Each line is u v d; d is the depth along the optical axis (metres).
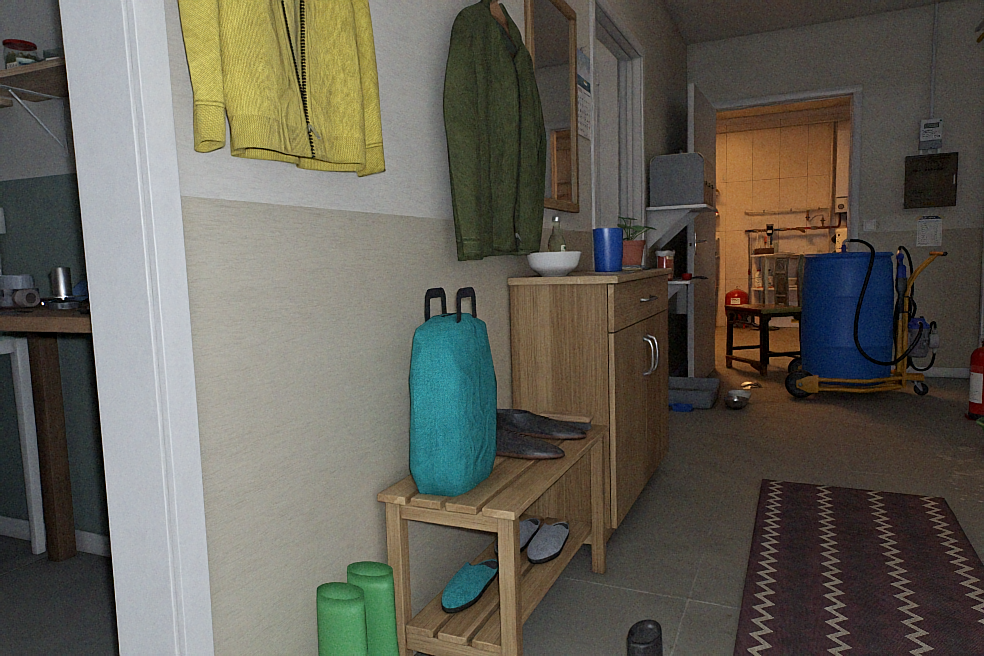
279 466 1.218
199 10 0.959
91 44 0.962
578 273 2.434
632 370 2.269
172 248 0.989
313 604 1.310
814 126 8.053
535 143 2.052
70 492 2.272
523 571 1.753
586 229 2.944
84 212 1.005
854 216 5.014
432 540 1.733
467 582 1.605
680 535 2.286
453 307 1.820
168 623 1.024
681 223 4.426
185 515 1.017
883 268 4.197
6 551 2.350
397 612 1.513
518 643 1.406
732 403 4.065
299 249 1.258
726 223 8.560
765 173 8.319
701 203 3.946
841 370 4.274
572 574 2.029
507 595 1.394
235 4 0.997
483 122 1.775
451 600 1.557
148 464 1.007
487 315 2.020
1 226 2.305
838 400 4.250
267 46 1.035
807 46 5.038
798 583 1.924
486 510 1.376
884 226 4.956
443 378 1.415
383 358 1.517
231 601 1.121
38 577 2.140
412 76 1.614
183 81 1.021
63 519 2.251
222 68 0.999
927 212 4.842
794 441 3.368
